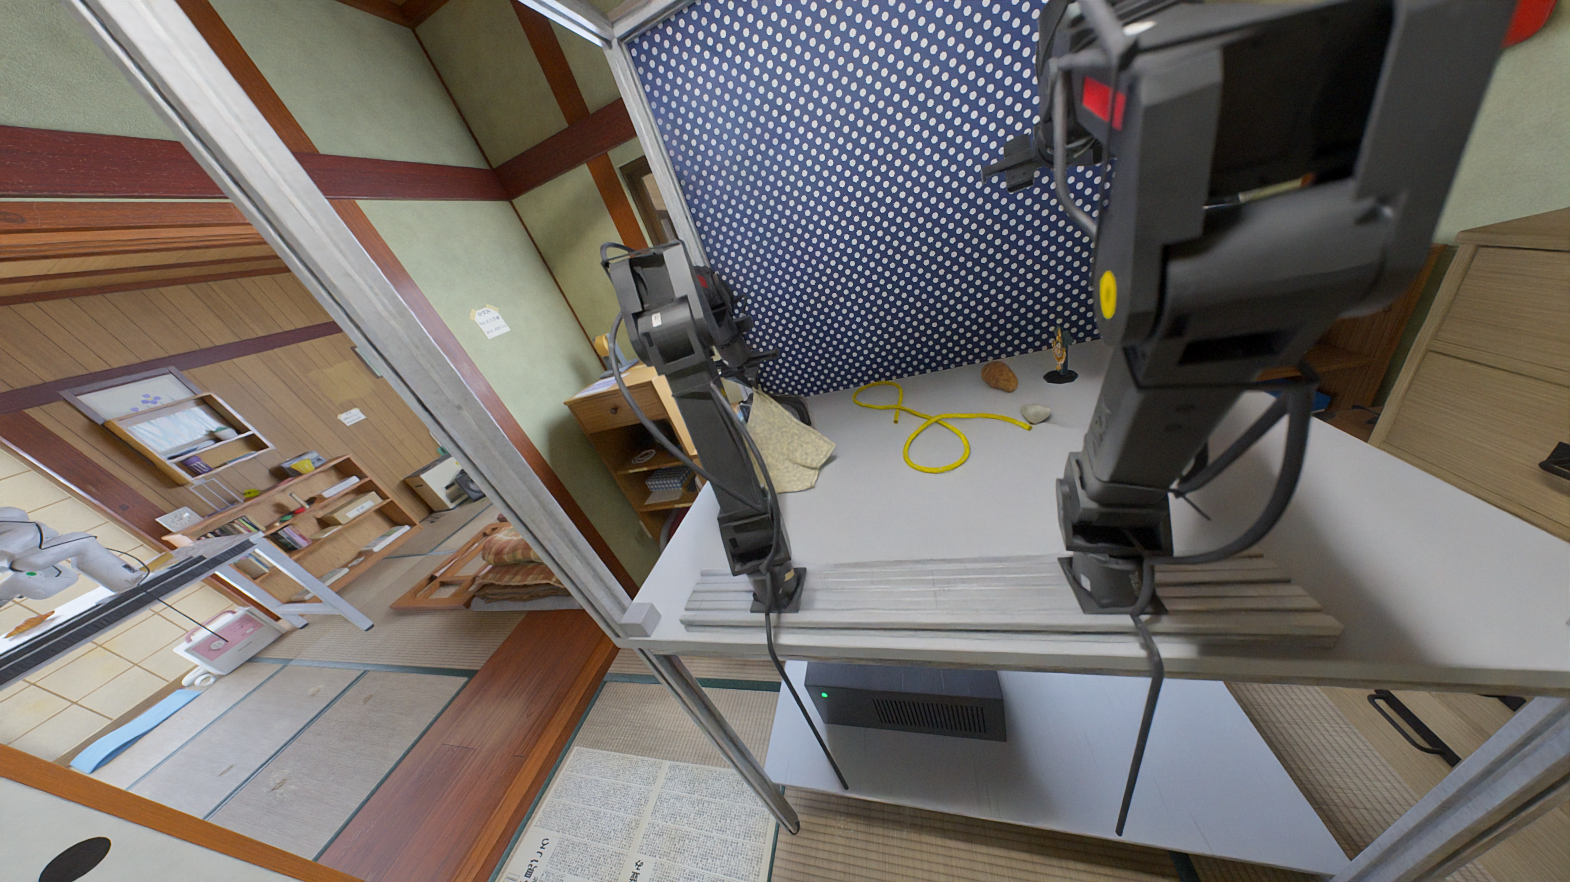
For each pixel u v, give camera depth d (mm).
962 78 740
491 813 1234
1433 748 689
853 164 847
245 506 2613
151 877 684
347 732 1709
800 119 825
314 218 331
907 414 893
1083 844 821
